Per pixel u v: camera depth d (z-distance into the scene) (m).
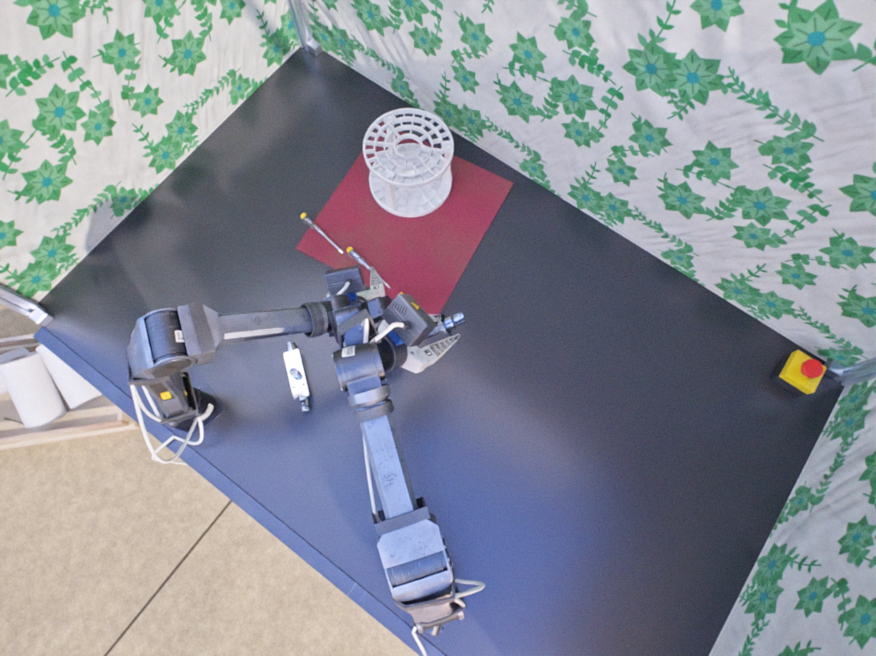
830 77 0.738
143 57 1.099
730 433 1.168
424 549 0.692
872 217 0.866
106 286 1.247
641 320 1.242
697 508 1.121
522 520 1.109
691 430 1.169
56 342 1.209
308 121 1.390
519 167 1.341
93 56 1.013
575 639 1.045
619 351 1.219
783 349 1.227
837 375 1.188
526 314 1.242
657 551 1.095
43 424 1.815
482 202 1.323
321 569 1.078
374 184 1.328
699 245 1.168
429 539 0.693
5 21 0.863
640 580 1.078
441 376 1.196
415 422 1.165
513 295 1.256
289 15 1.365
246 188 1.329
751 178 0.948
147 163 1.263
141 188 1.292
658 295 1.261
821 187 0.879
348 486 1.123
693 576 1.082
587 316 1.243
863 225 0.887
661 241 1.235
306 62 1.446
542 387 1.192
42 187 1.080
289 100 1.408
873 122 0.750
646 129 1.003
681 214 1.125
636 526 1.109
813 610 0.875
